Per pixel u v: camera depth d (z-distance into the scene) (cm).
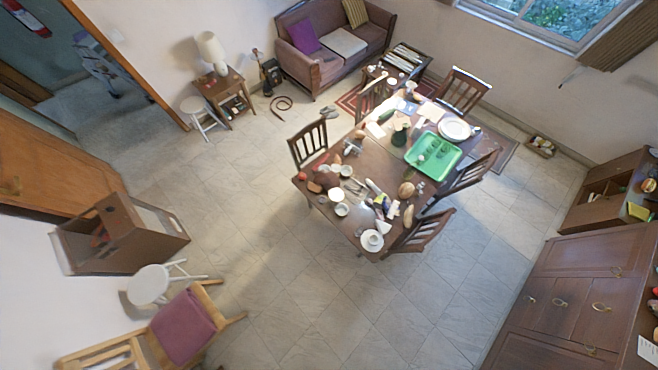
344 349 174.1
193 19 203.4
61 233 144.3
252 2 230.3
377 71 267.5
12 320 99.0
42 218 149.8
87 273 147.7
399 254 208.3
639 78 188.0
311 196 154.6
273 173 248.9
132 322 149.0
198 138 271.6
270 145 267.2
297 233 217.1
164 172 248.6
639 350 106.6
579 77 213.9
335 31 304.4
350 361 170.6
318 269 201.7
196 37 207.3
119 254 152.6
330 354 172.6
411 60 272.7
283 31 262.4
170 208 228.5
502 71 257.0
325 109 293.8
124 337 127.7
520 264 204.8
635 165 198.2
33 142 167.6
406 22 302.0
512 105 272.2
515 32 225.6
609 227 181.1
